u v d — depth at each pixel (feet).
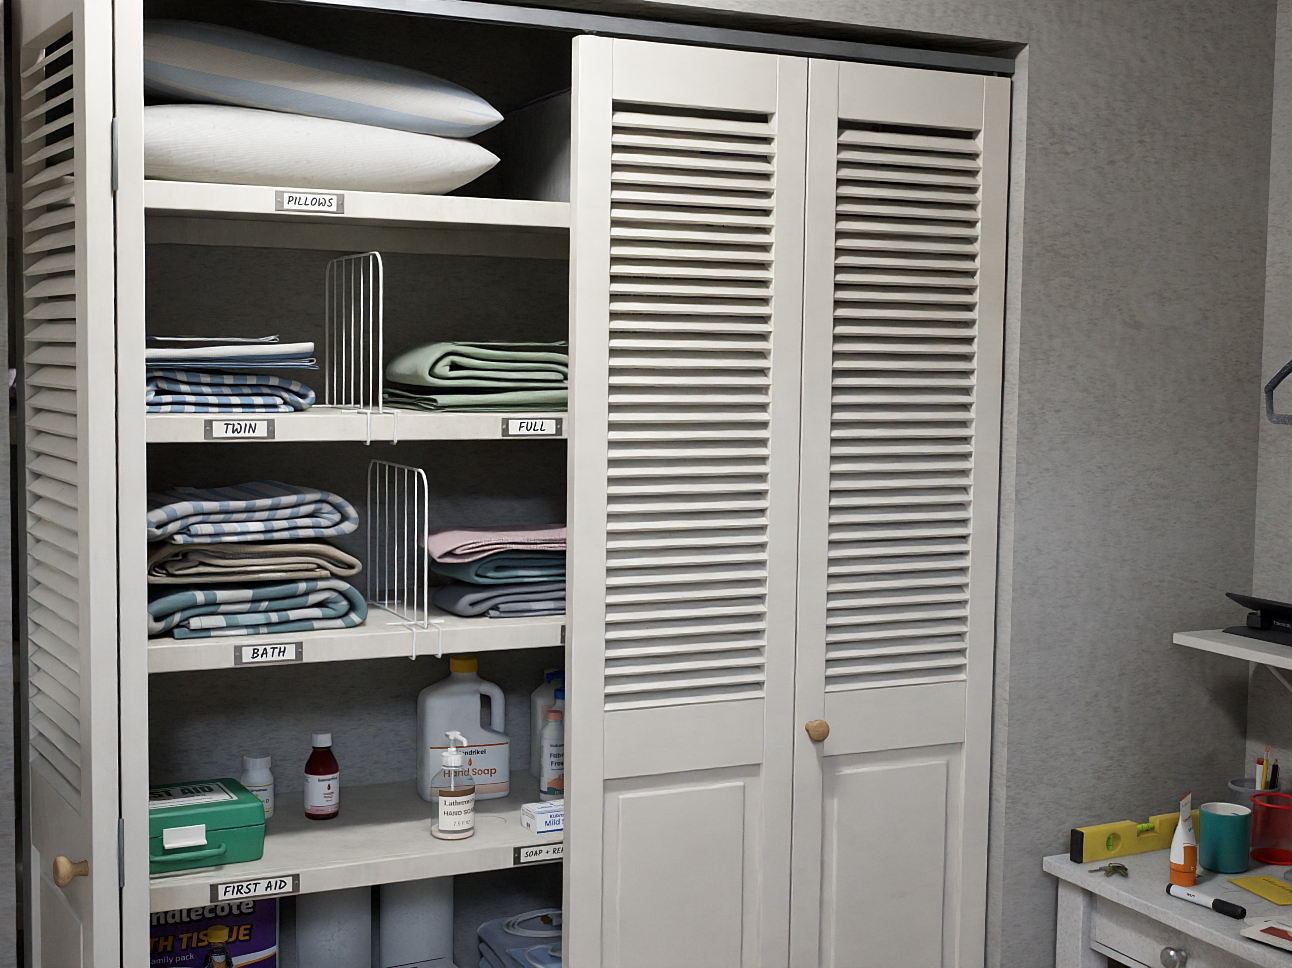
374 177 8.053
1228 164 9.410
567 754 8.109
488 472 9.837
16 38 6.797
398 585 9.655
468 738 9.285
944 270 9.478
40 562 6.919
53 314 6.364
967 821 9.099
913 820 8.966
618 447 8.106
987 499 8.998
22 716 7.054
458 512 9.777
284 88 7.796
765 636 8.485
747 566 8.465
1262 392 9.626
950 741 9.015
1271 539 9.587
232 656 7.863
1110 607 9.283
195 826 8.012
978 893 9.166
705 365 8.221
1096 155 9.013
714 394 8.298
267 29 9.109
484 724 9.526
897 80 8.569
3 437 6.778
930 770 8.990
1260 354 9.615
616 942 8.277
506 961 9.297
